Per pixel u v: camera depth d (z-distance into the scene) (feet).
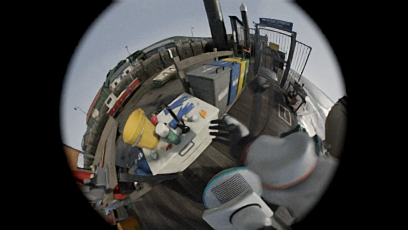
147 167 1.444
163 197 1.232
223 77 1.965
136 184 0.920
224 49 3.896
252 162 0.225
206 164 2.426
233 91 3.324
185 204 1.109
